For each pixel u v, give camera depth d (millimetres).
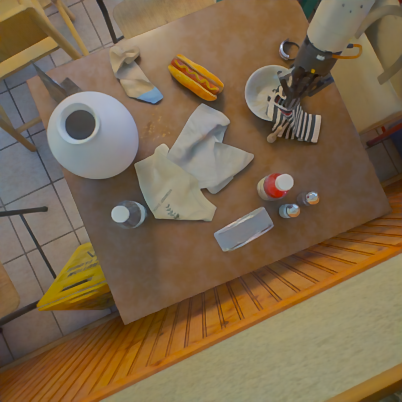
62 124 688
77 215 1658
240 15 947
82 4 1712
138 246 915
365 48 916
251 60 940
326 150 928
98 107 715
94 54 941
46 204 1660
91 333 1452
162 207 902
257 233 863
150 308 907
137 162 918
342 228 918
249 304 832
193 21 946
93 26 1707
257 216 915
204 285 910
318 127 918
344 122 932
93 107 681
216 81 890
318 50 643
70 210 1659
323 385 403
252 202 921
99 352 1065
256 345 592
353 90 1049
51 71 938
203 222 918
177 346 779
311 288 695
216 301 1014
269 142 927
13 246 1650
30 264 1648
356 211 920
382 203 921
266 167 926
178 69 900
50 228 1655
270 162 926
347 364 421
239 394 468
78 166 728
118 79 937
